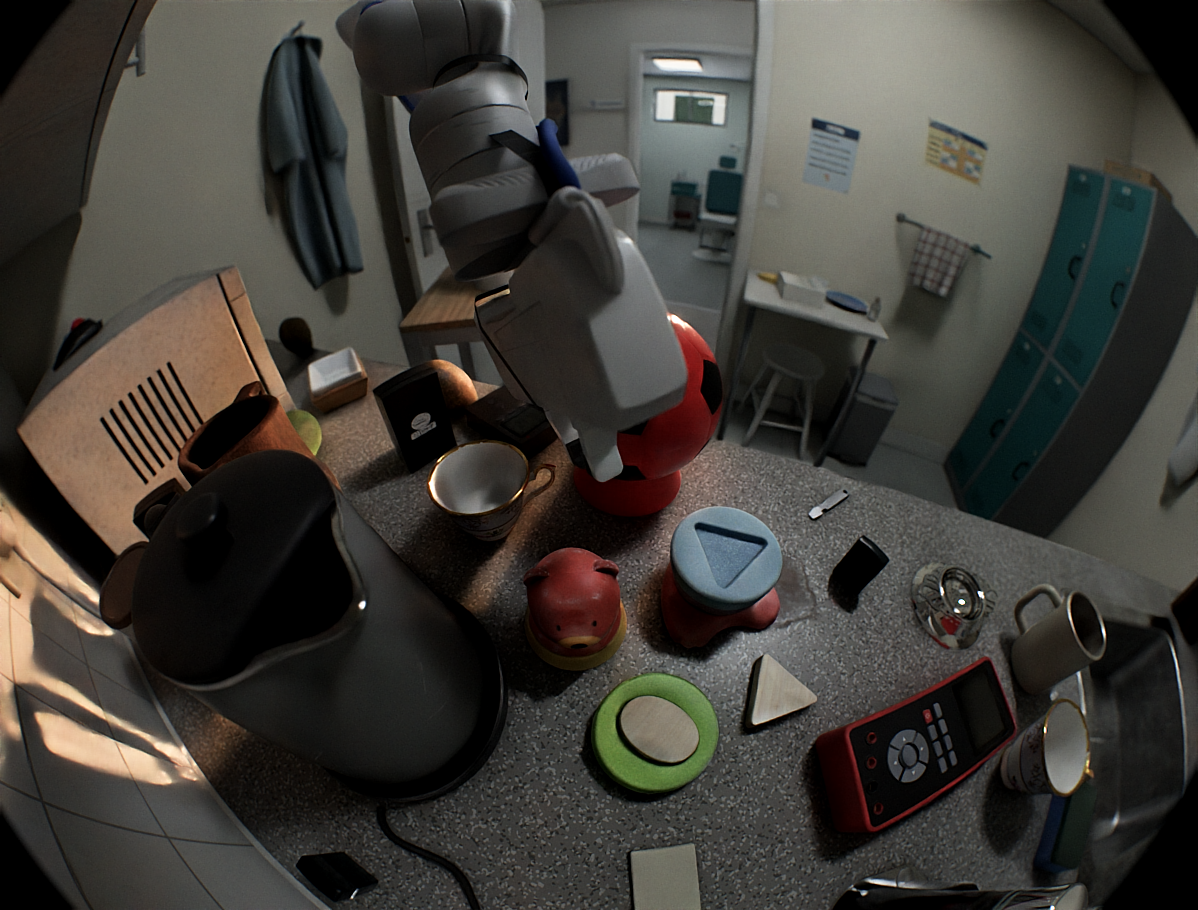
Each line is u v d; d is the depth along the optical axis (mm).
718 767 222
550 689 273
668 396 137
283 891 104
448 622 223
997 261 1008
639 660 291
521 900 150
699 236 5357
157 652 74
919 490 1583
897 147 972
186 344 314
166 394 304
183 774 140
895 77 769
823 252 1429
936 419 1621
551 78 2145
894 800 148
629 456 313
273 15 354
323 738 120
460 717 202
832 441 1562
